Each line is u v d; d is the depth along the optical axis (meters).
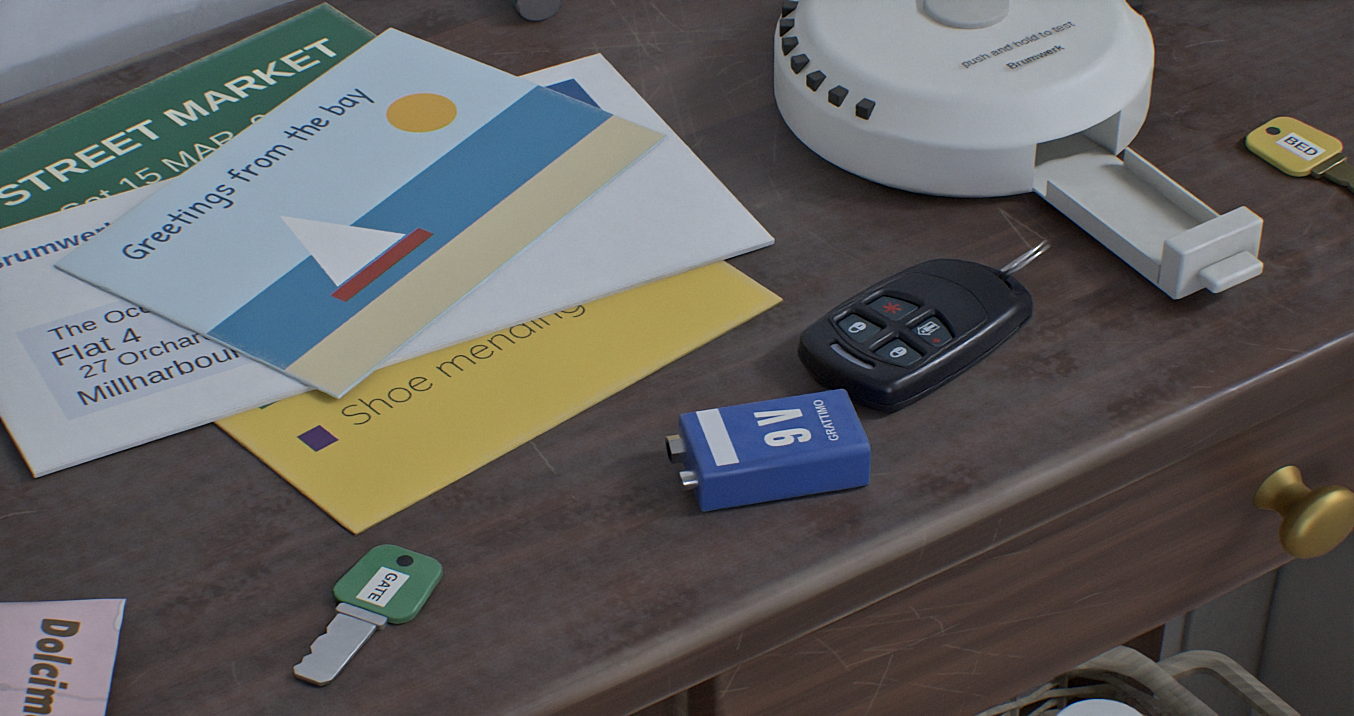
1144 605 0.933
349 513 0.835
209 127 0.965
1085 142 0.951
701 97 0.975
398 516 0.835
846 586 0.822
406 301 0.896
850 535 0.828
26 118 0.972
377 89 0.973
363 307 0.894
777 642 0.821
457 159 0.946
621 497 0.840
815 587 0.816
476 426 0.860
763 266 0.912
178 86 0.981
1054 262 0.912
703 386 0.873
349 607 0.806
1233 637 1.678
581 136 0.953
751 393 0.871
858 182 0.942
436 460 0.850
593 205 0.930
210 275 0.906
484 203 0.929
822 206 0.933
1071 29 0.939
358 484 0.843
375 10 1.013
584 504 0.838
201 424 0.861
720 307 0.897
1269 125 0.956
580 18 1.008
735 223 0.922
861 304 0.879
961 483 0.842
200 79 0.984
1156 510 0.903
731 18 1.007
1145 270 0.900
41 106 0.977
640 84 0.980
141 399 0.867
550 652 0.797
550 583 0.816
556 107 0.965
